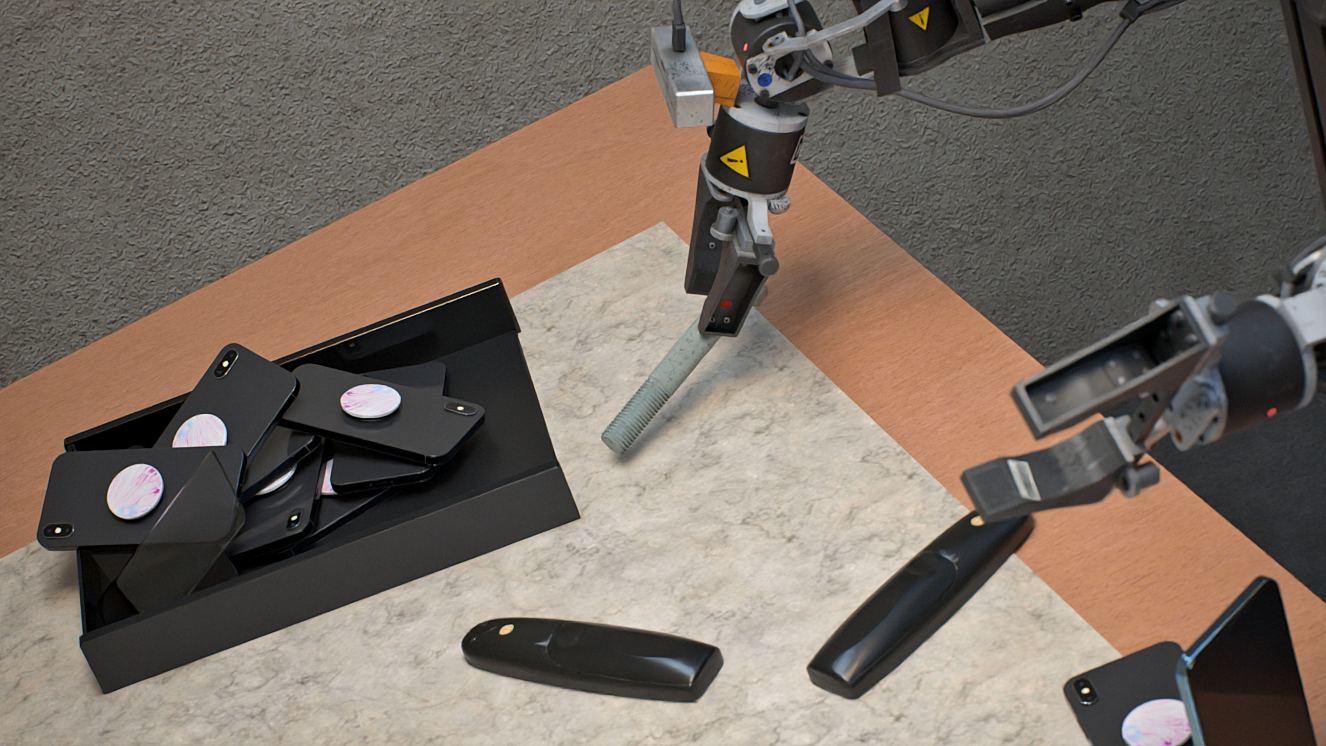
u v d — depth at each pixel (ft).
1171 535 6.219
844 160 10.126
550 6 9.504
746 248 6.691
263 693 6.659
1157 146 10.562
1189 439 4.953
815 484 6.676
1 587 7.272
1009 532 6.287
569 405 7.182
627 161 7.996
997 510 4.960
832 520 6.561
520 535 6.814
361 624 6.752
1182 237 10.764
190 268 9.431
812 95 6.691
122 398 7.801
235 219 9.418
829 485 6.659
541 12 9.501
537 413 7.169
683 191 7.800
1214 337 4.706
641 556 6.654
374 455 7.094
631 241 7.667
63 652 6.993
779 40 6.512
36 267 9.243
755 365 7.092
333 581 6.783
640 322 7.370
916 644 6.148
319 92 9.342
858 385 6.931
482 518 6.774
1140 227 10.680
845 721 6.051
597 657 6.309
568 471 6.978
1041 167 10.423
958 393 6.800
